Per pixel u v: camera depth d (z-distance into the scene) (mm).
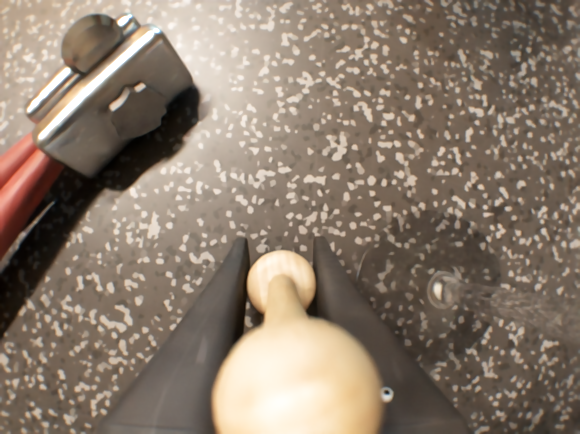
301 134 134
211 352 76
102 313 126
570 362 130
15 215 107
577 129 139
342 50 138
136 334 125
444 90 138
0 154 130
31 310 124
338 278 98
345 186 133
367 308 88
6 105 132
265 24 138
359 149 135
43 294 125
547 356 130
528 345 130
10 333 123
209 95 135
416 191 134
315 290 105
